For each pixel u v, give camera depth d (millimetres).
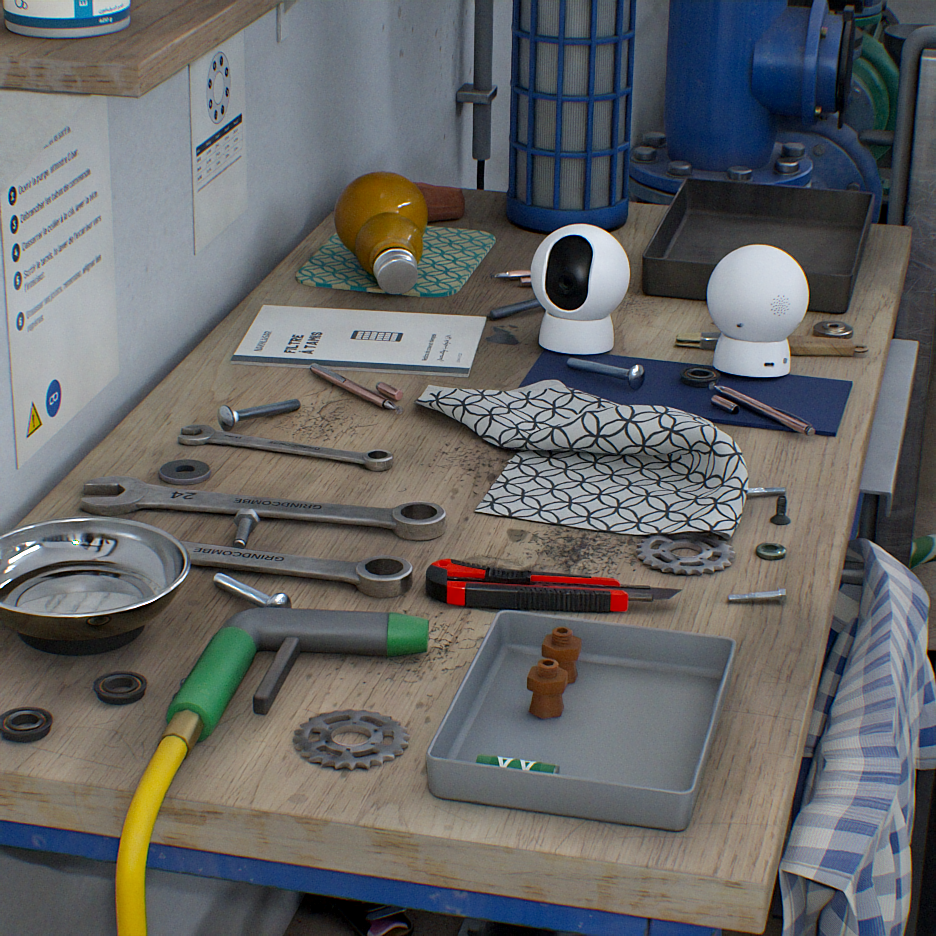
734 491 1741
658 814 1338
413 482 1799
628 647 1523
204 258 2127
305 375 2005
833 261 2307
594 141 2344
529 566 1666
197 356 2044
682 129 2658
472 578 1619
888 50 3600
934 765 1826
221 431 1873
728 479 1759
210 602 1606
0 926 1822
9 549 1592
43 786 1391
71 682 1498
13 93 1575
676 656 1517
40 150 1587
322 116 2444
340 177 2536
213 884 2362
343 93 2512
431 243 2337
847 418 1934
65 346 1822
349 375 2007
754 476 1820
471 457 1846
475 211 2451
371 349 2057
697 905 1313
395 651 1523
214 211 2135
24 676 1504
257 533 1710
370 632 1520
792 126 3681
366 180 2234
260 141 2249
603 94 2326
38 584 1584
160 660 1527
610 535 1716
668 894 1315
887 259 2325
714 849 1328
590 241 2018
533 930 1999
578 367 2007
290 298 2189
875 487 2017
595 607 1597
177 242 2051
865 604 1753
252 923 2516
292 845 1364
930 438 4029
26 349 1748
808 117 2624
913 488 2639
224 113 2132
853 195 2403
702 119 2637
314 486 1789
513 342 2087
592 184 2362
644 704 1477
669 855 1322
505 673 1512
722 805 1372
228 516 1736
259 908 2537
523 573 1610
